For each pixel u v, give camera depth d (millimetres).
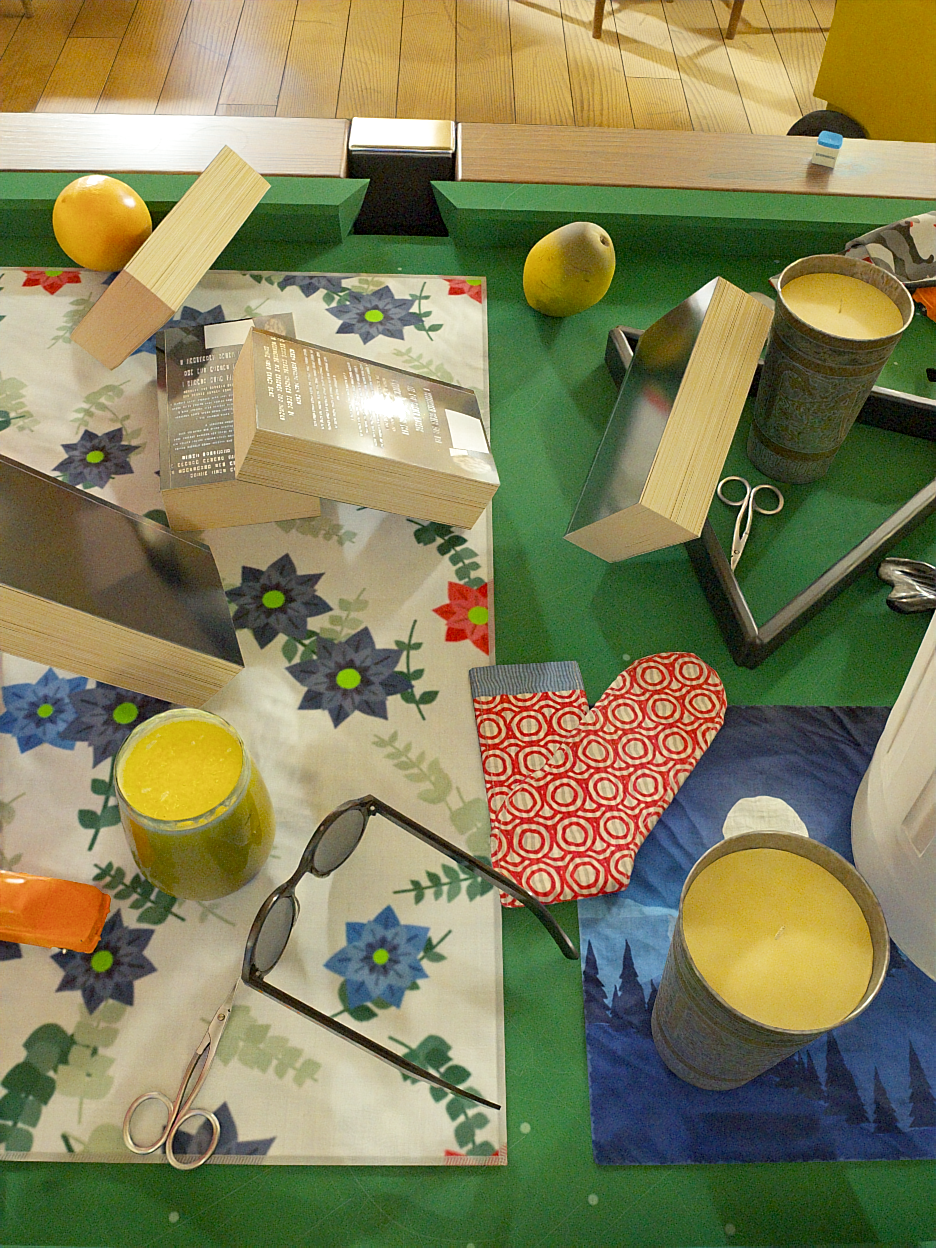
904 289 753
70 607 595
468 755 695
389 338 925
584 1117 573
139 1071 575
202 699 698
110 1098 567
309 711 709
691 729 708
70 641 615
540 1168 558
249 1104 568
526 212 978
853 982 480
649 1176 557
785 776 695
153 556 685
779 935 487
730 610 736
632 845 657
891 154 1059
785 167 1036
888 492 846
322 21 2849
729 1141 567
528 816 665
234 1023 592
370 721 706
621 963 621
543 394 895
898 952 630
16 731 691
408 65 2729
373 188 1051
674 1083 583
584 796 673
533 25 2880
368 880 643
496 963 618
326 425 726
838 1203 552
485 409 879
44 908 602
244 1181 548
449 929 628
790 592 785
